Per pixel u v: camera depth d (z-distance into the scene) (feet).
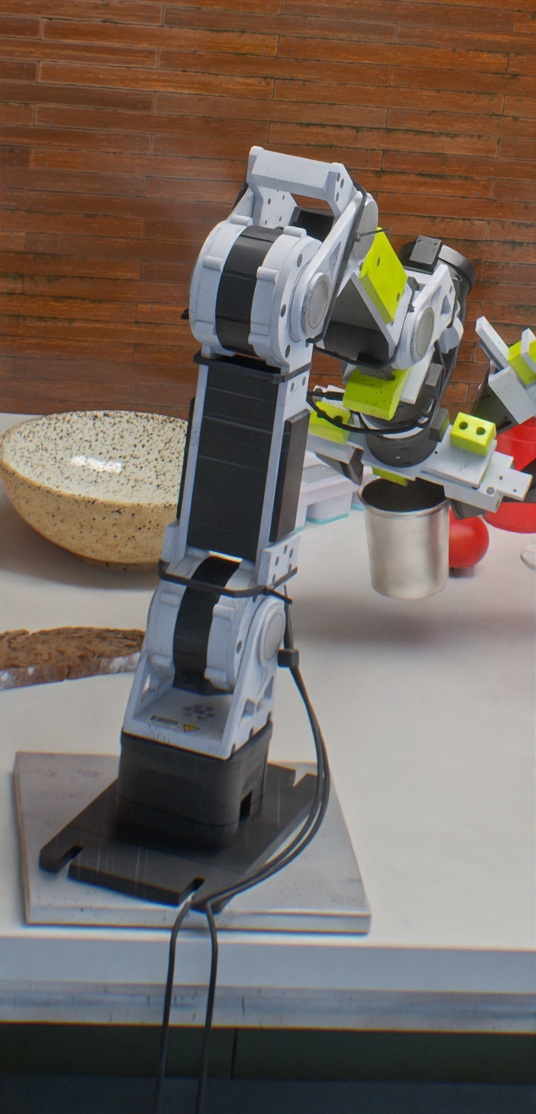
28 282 9.700
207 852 7.011
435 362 8.210
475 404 8.291
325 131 9.702
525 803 7.610
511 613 8.724
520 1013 7.027
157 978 6.824
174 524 7.065
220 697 7.191
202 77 9.600
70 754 7.476
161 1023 6.892
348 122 9.704
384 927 6.950
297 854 6.895
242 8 9.558
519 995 6.999
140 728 7.024
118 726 7.770
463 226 9.850
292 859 6.886
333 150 9.722
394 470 8.135
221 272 6.828
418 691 8.162
